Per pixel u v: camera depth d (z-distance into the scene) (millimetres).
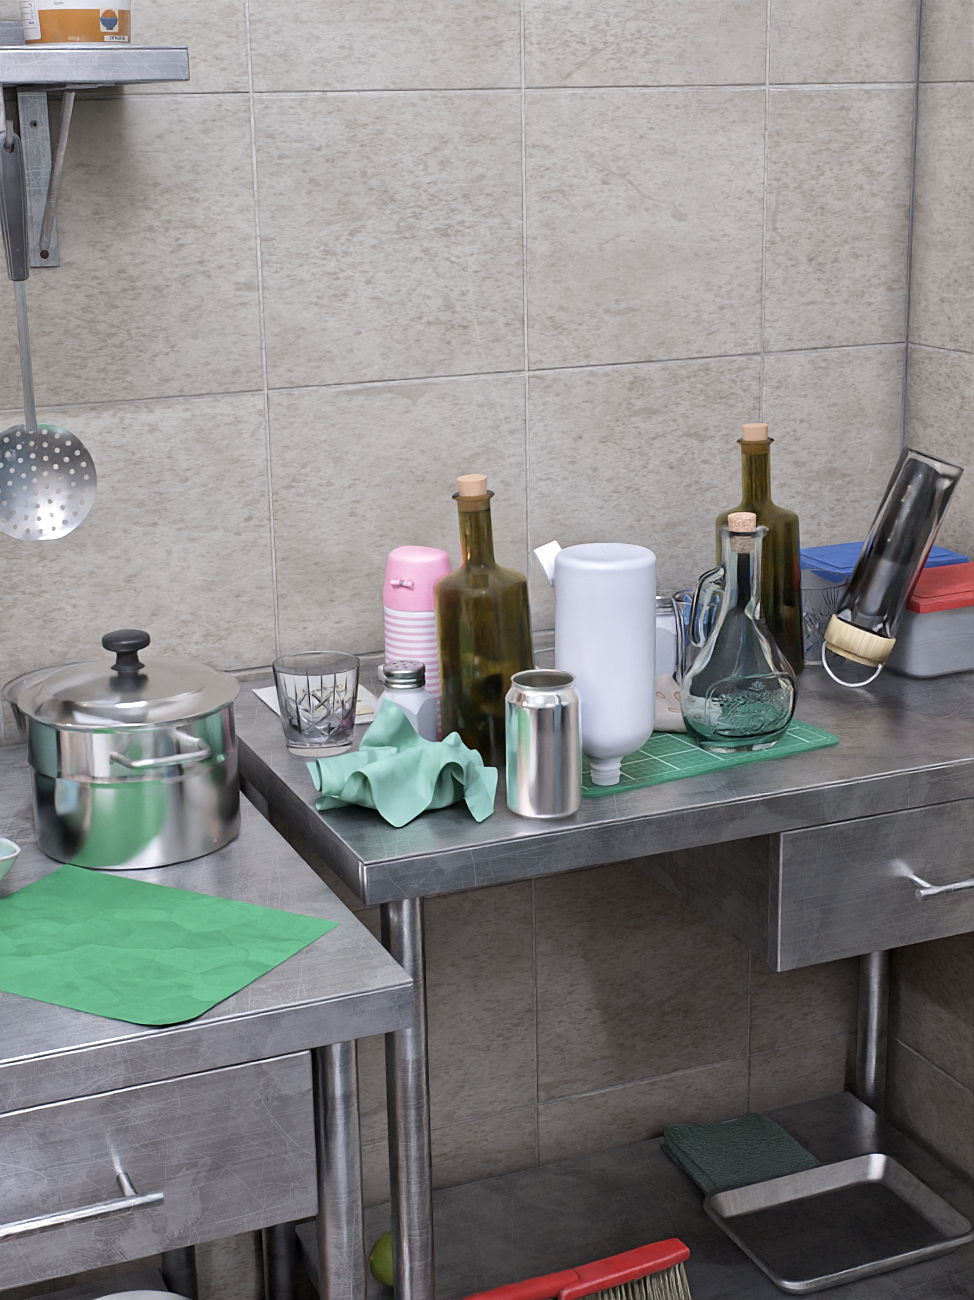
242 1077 1424
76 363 1961
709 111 2170
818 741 1872
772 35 2178
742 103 2184
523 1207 2290
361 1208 1529
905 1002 2526
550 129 2101
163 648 2070
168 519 2038
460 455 2151
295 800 1767
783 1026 2525
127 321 1971
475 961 2317
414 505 2144
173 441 2020
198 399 2020
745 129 2193
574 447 2205
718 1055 2495
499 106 2072
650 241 2180
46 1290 2198
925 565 2212
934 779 1815
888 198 2288
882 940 1845
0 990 1448
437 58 2033
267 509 2078
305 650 2135
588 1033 2407
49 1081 1358
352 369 2078
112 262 1951
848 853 1804
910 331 2338
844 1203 2284
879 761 1821
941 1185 2320
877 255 2301
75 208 1924
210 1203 1439
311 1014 1427
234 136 1969
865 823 1803
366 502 2121
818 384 2312
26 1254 1390
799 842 1778
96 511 2006
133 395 1992
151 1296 2013
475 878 1646
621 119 2131
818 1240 2210
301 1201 1469
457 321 2112
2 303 1919
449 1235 2236
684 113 2159
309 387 2066
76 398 1970
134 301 1969
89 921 1567
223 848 1718
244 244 2000
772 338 2272
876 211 2286
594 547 1739
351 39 1992
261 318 2027
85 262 1941
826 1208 2274
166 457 2021
